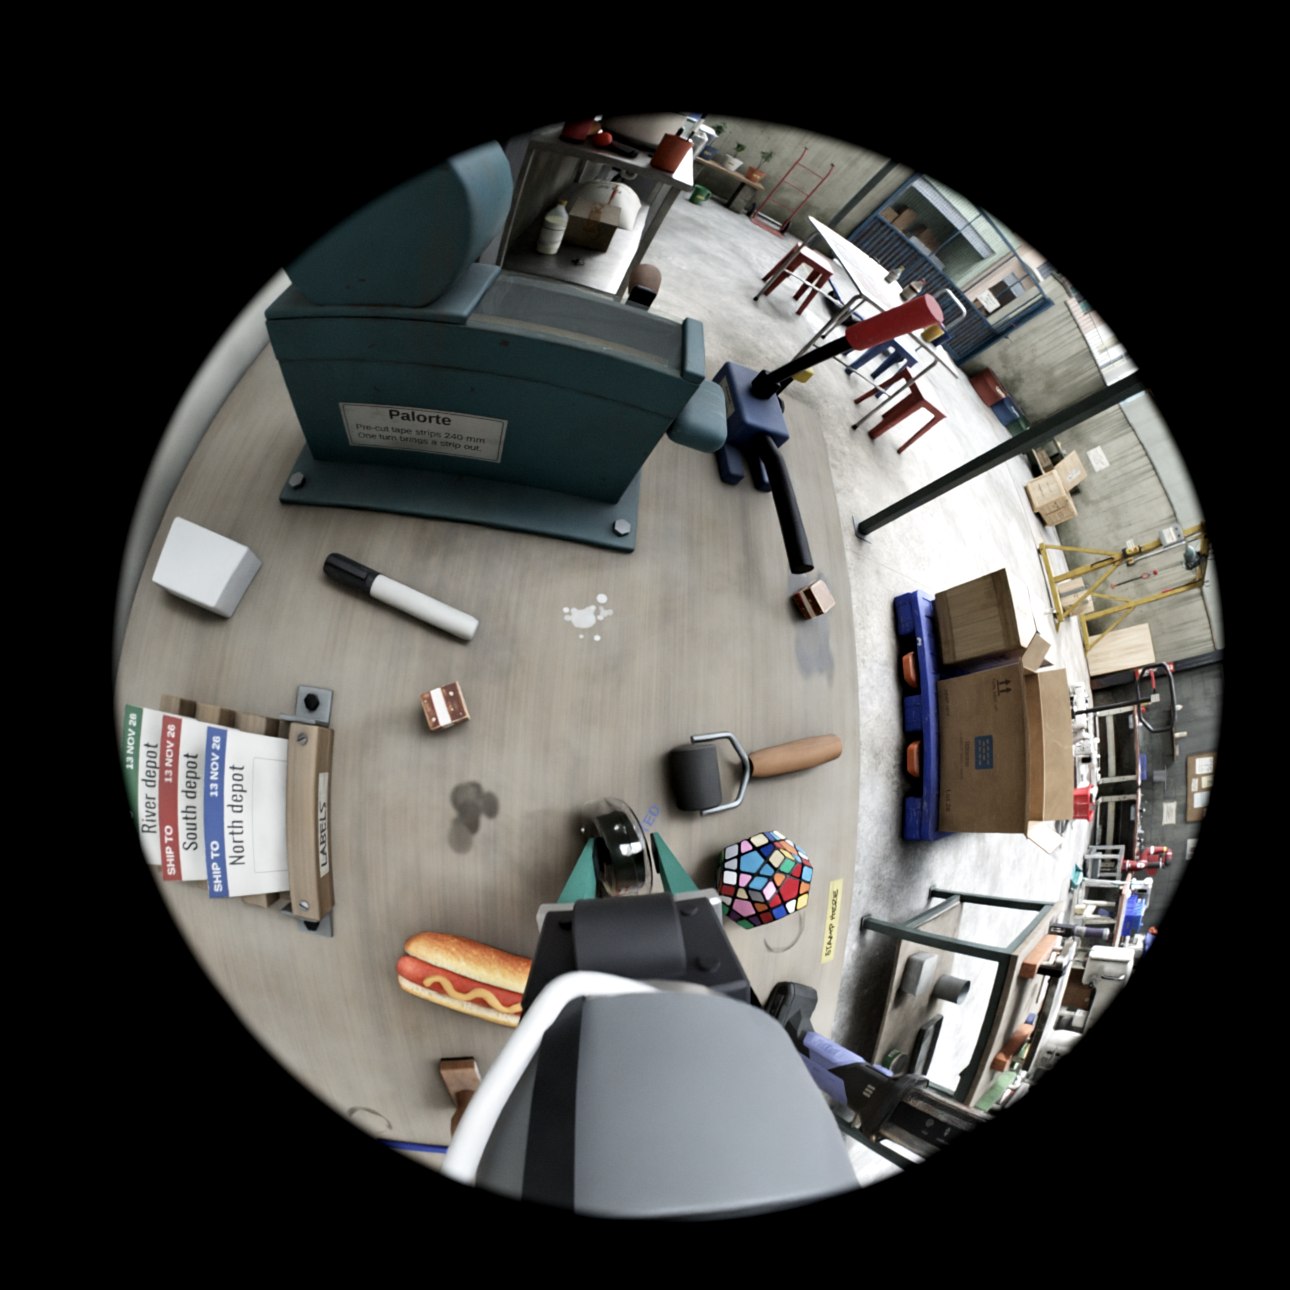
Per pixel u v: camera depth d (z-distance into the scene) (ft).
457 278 0.427
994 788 4.064
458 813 0.851
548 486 1.043
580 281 3.306
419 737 0.847
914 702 5.256
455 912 0.790
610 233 3.317
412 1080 0.588
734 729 1.193
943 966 4.260
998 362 13.304
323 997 0.567
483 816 0.874
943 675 5.311
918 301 0.615
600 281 3.427
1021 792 3.694
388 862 0.751
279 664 0.712
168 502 0.563
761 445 1.259
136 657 0.478
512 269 2.973
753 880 0.905
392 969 0.679
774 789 1.213
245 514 0.691
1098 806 11.681
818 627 1.414
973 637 4.672
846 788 1.340
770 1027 0.219
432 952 0.641
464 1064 0.642
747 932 1.085
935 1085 3.522
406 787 0.810
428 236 0.325
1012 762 3.896
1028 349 11.648
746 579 1.316
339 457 0.793
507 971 0.703
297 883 0.556
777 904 0.885
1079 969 8.262
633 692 1.089
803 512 1.511
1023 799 3.647
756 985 1.060
